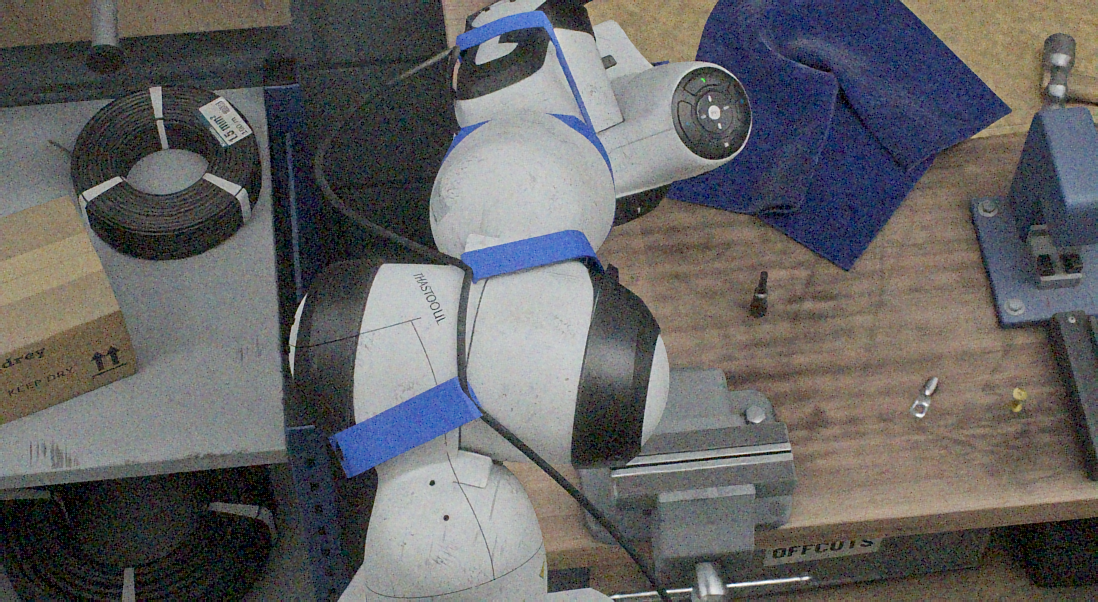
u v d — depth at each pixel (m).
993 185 2.068
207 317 2.268
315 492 2.269
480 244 1.325
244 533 2.657
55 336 2.120
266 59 2.398
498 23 1.588
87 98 2.419
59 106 2.408
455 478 1.297
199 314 2.270
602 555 1.887
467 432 1.286
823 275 2.014
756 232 2.038
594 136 1.443
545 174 1.329
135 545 2.751
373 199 2.637
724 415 1.850
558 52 1.585
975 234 2.039
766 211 2.034
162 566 2.640
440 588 1.290
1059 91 2.090
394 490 1.305
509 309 1.281
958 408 1.942
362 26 2.368
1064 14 2.169
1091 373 1.934
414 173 2.602
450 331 1.275
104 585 2.625
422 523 1.287
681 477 1.763
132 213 2.271
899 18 2.161
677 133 1.632
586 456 1.289
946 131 2.084
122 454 2.185
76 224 2.183
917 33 2.152
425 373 1.274
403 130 2.530
